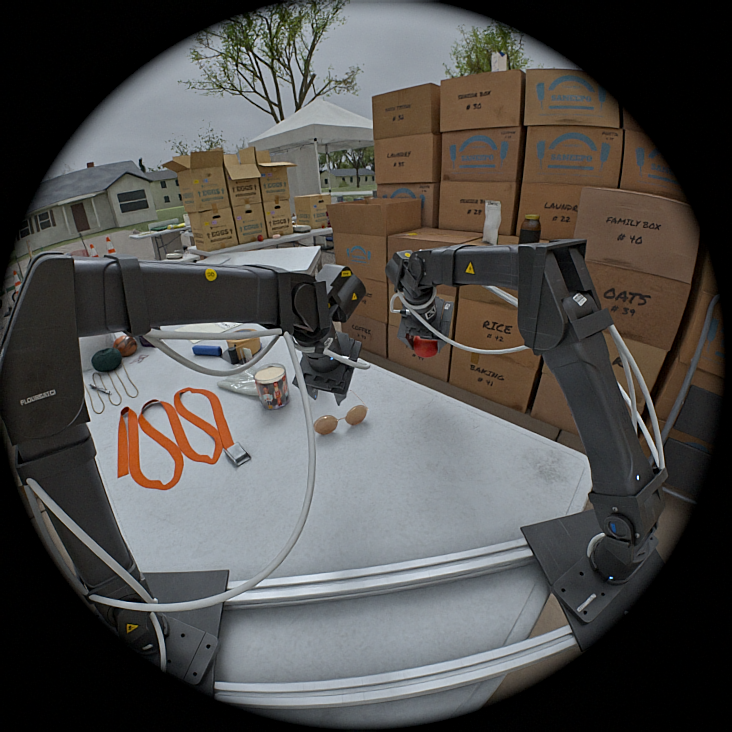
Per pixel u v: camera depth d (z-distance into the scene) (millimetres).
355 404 817
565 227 1648
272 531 526
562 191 1583
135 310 229
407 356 2310
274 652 367
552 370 382
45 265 166
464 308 1834
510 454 642
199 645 335
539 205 1694
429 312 645
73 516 231
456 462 635
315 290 361
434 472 617
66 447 212
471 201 1951
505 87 1533
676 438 1226
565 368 365
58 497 218
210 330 1286
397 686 309
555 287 340
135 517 548
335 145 8071
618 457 332
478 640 366
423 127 1959
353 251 2263
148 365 1063
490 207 1584
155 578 417
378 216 1955
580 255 371
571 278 371
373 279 2239
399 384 884
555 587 374
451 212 2074
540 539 445
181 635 345
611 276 1258
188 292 266
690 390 1053
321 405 821
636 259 1164
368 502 568
